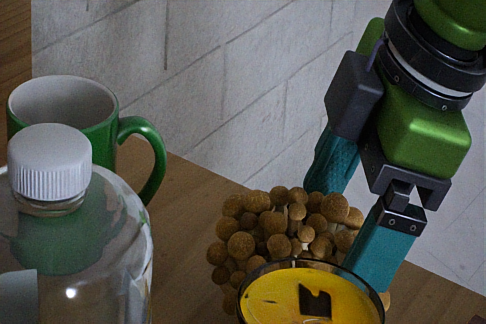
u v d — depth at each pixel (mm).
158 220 821
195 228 817
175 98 1245
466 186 1632
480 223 1638
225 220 714
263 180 1516
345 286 615
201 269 774
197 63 1268
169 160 895
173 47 1210
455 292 779
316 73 1576
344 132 646
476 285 1676
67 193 447
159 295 745
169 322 722
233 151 1410
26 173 441
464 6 598
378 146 633
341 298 606
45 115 782
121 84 1138
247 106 1417
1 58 930
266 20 1393
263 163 1509
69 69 1052
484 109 1575
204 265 779
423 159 623
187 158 1308
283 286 611
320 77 1592
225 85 1345
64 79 776
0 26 918
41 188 442
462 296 776
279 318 586
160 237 803
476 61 628
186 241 801
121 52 1123
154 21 1161
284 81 1497
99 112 777
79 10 1041
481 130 1589
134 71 1153
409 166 626
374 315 595
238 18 1325
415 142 615
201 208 840
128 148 905
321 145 733
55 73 1035
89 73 1083
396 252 652
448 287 784
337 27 1597
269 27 1403
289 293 606
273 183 1548
